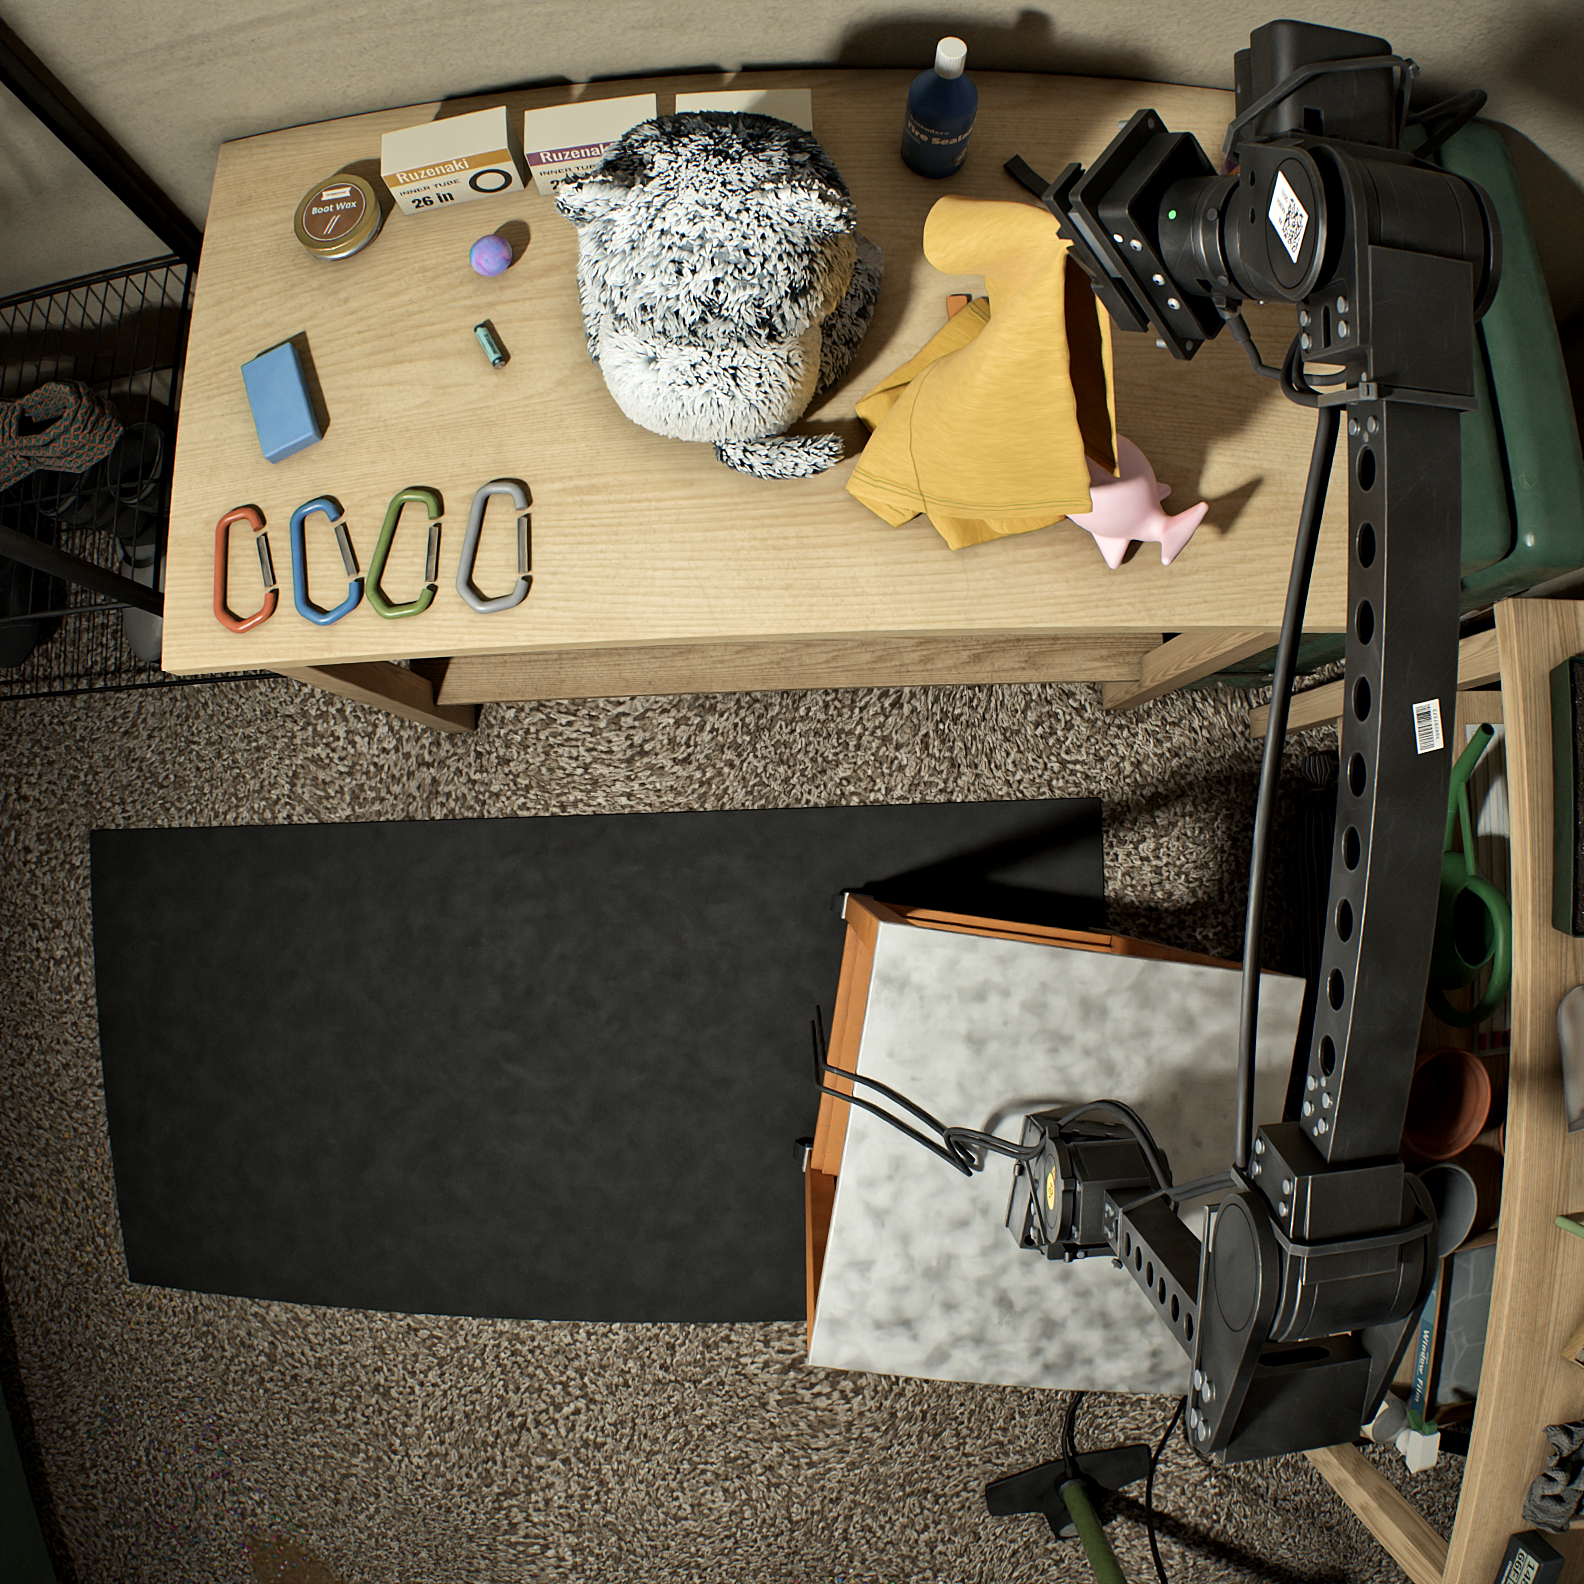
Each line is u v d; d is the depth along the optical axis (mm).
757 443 920
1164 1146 991
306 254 967
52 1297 1753
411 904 1783
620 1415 1749
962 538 940
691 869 1785
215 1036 1772
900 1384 1752
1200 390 960
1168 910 1787
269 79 892
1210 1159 991
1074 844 1787
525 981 1777
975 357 714
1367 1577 1727
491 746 1799
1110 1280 986
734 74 975
